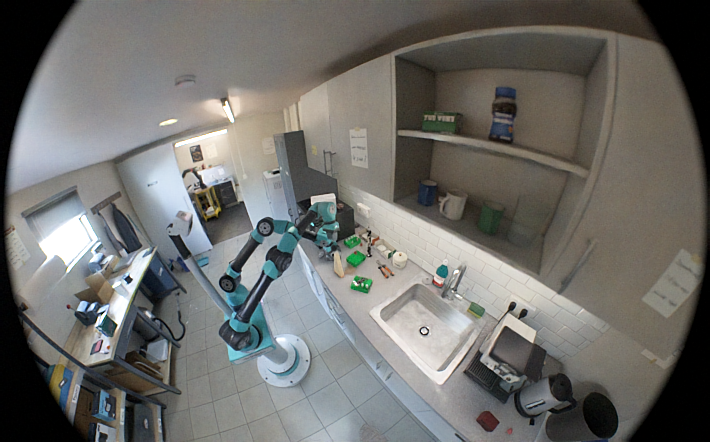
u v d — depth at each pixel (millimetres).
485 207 493
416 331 906
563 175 351
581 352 292
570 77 216
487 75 444
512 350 387
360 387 1085
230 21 259
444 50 377
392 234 1324
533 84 329
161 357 811
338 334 1548
